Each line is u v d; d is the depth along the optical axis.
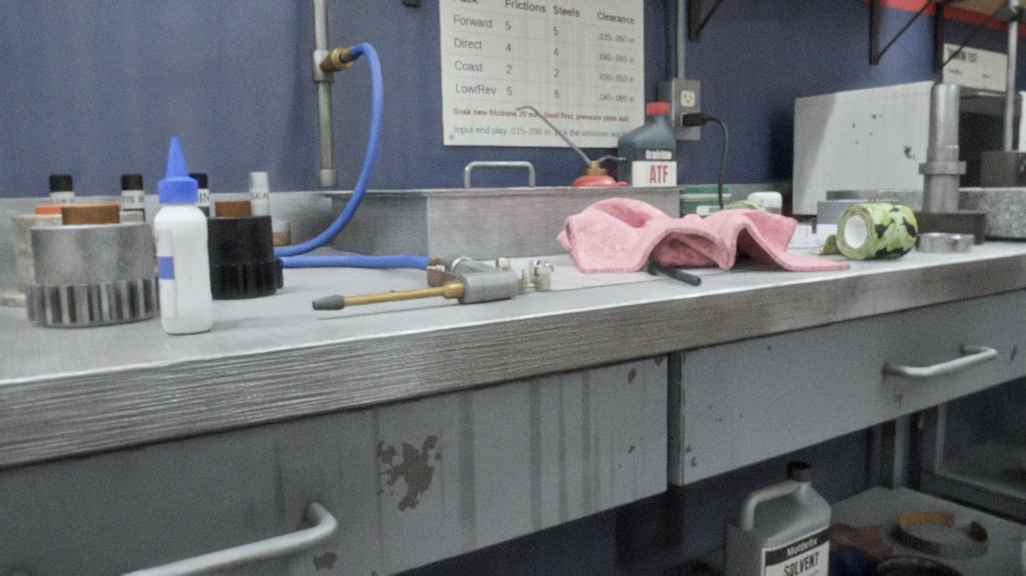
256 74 1.051
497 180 1.277
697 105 1.444
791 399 0.633
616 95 1.390
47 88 0.917
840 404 0.672
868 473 1.969
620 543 1.511
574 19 1.324
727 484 1.668
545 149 1.323
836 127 1.501
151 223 0.980
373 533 0.437
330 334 0.410
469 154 1.244
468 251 0.820
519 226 0.852
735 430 0.599
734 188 1.563
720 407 0.587
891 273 0.672
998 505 1.867
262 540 0.402
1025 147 1.526
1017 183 1.104
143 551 0.370
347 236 0.995
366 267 0.769
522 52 1.273
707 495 1.636
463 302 0.509
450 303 0.516
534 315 0.468
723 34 1.530
